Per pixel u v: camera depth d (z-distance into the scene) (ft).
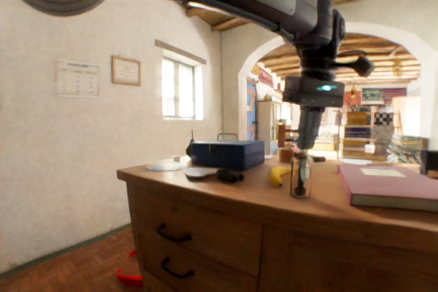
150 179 1.790
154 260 2.151
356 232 0.828
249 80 14.530
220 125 11.352
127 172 2.054
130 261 4.451
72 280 3.406
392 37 6.425
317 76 0.902
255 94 15.644
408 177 1.151
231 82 10.837
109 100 5.748
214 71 10.543
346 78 19.212
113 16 5.437
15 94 3.485
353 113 12.493
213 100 10.610
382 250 0.802
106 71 5.556
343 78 19.405
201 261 1.625
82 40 4.750
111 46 5.576
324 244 1.003
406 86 18.453
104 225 5.721
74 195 4.925
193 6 8.100
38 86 3.936
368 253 0.848
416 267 0.710
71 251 4.488
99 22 5.081
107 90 5.657
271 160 2.626
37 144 4.047
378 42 9.996
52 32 3.987
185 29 8.376
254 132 15.791
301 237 1.086
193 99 10.027
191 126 9.189
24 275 3.274
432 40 5.269
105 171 5.771
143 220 2.110
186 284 1.848
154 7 6.773
